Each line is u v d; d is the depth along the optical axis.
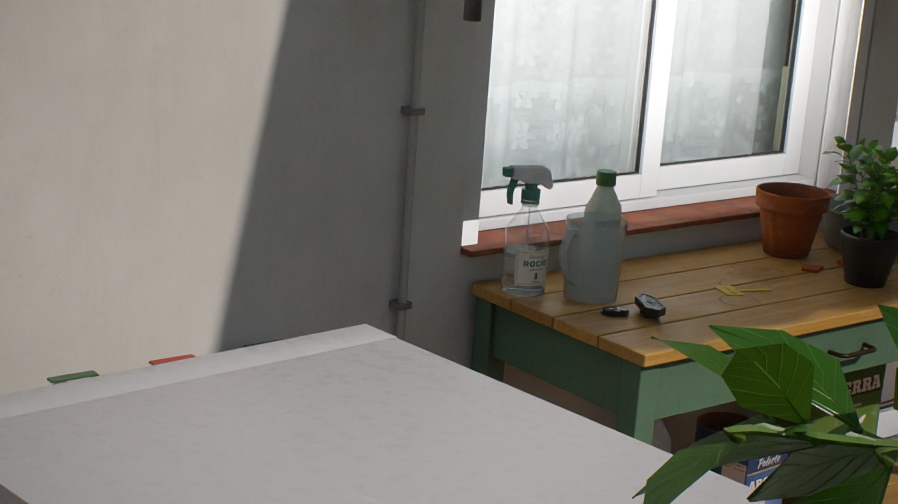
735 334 0.290
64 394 1.774
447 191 2.936
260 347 1.969
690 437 3.526
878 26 3.562
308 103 2.706
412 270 2.933
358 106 2.769
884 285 3.158
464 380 1.901
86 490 1.534
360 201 2.823
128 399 1.769
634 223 3.256
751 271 3.202
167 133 2.559
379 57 2.770
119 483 1.555
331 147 2.756
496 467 1.655
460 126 2.916
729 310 2.935
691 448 0.272
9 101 2.386
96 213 2.519
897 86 3.656
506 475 1.637
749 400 0.269
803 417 0.271
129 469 1.588
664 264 3.208
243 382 1.845
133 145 2.528
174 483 1.563
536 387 3.201
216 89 2.592
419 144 2.870
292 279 2.777
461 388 1.874
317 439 1.695
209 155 2.615
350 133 2.773
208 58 2.569
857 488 0.276
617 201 3.038
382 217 2.861
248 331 2.748
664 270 3.165
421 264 2.942
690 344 0.281
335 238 2.810
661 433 3.247
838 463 0.288
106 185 2.517
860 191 3.086
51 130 2.438
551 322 2.829
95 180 2.503
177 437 1.675
